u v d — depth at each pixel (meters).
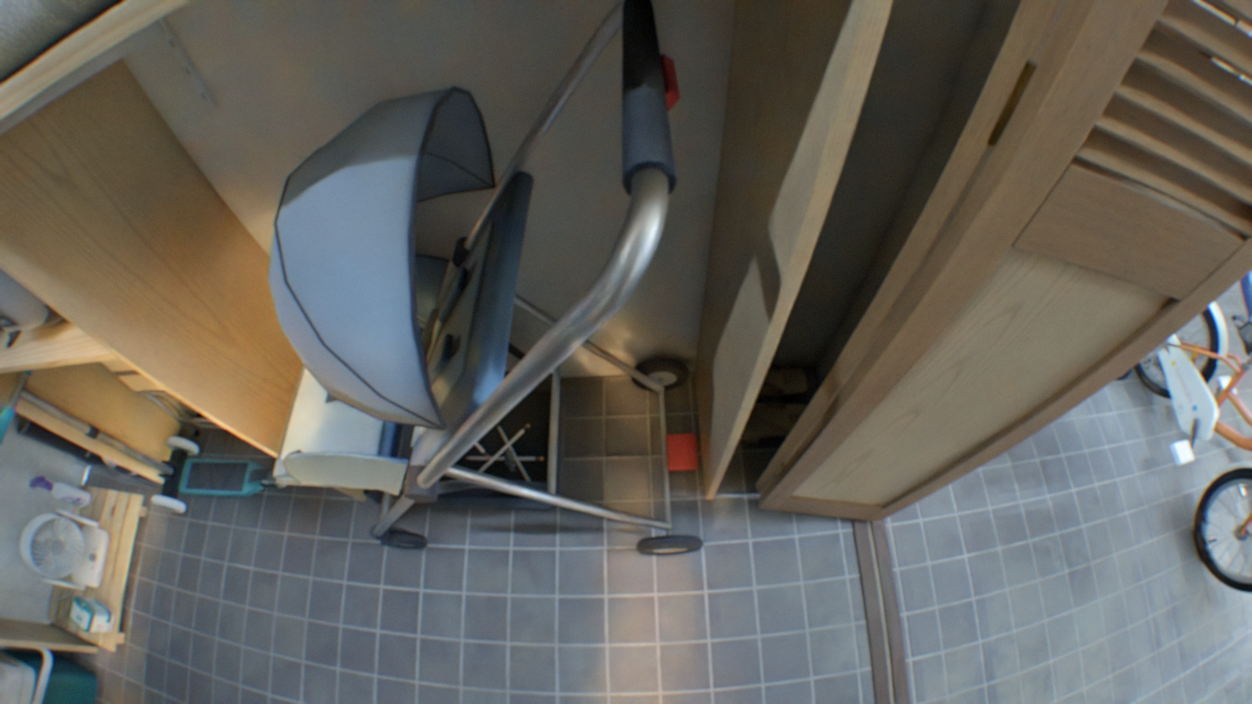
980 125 0.281
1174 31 0.138
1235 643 0.764
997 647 0.918
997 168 0.271
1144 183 0.225
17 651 0.643
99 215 0.400
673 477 1.181
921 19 0.482
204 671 0.872
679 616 1.016
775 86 0.385
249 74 0.478
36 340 0.474
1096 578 0.966
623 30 0.362
